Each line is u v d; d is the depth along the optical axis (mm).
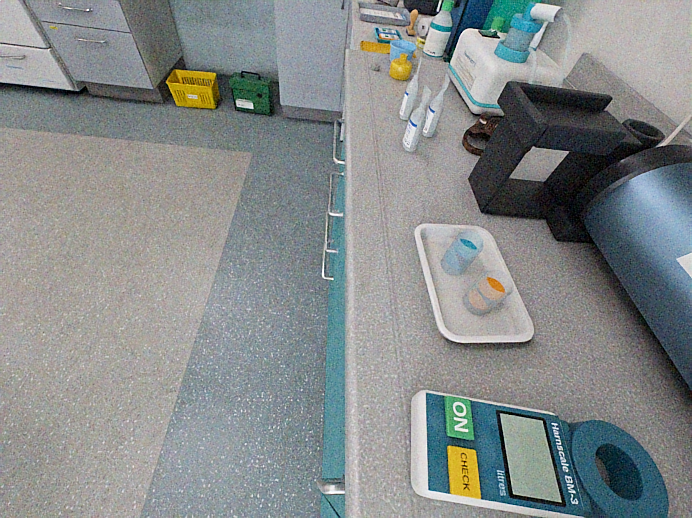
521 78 506
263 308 1253
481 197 403
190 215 1506
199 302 1235
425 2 1333
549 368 282
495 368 275
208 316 1204
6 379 991
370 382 254
